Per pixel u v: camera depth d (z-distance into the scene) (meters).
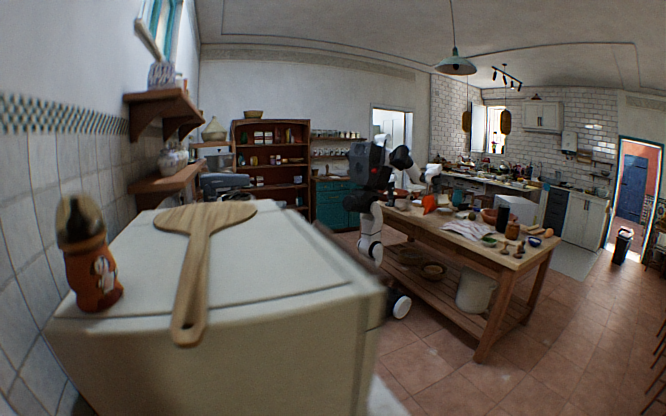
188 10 1.556
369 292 0.332
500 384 1.225
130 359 0.208
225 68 3.166
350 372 0.351
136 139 0.737
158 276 0.327
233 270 0.368
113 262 0.254
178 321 0.229
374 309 0.338
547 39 1.983
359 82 4.050
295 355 0.299
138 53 0.698
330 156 3.995
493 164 5.497
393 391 1.331
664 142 1.582
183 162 1.151
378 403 0.483
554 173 3.970
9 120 0.141
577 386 0.948
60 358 0.160
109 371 0.196
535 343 1.503
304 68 3.631
